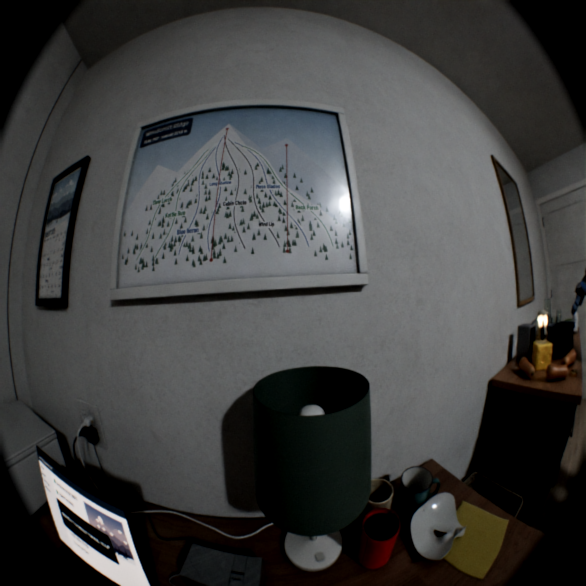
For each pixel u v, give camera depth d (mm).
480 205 577
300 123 434
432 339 474
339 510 185
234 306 397
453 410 482
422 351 465
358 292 442
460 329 500
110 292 327
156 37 388
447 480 326
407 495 298
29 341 235
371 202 464
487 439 470
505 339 573
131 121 369
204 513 343
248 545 269
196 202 383
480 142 656
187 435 359
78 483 101
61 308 301
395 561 182
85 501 93
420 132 531
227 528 307
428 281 482
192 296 383
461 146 589
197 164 387
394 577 147
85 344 318
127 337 349
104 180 349
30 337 239
